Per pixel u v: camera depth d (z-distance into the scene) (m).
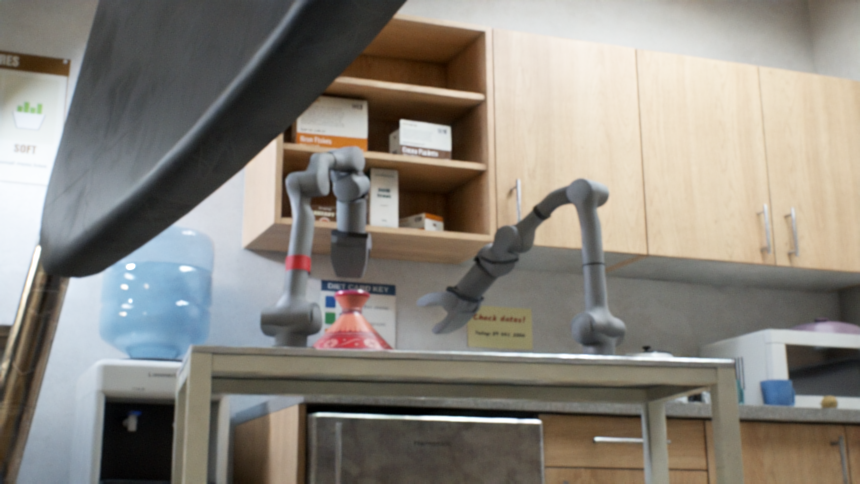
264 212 3.417
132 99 0.286
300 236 2.743
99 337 3.404
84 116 0.330
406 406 3.006
